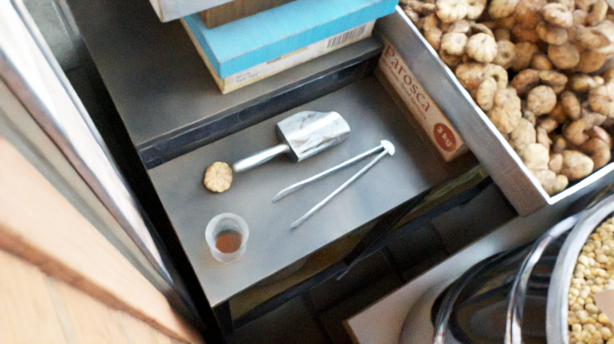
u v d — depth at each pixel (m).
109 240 0.419
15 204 0.191
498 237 1.118
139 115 0.659
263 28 0.609
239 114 0.715
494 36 0.704
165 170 0.715
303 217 0.679
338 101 0.809
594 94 0.640
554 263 0.536
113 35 0.710
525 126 0.654
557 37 0.643
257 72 0.690
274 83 0.711
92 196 0.333
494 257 0.802
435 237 1.626
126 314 0.375
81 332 0.234
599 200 1.042
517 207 0.673
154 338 0.465
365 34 0.760
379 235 1.063
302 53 0.706
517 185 0.655
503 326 0.585
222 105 0.683
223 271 0.662
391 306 1.016
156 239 0.882
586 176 0.716
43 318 0.190
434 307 0.860
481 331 0.638
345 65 0.758
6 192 0.186
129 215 0.494
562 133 0.687
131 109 0.661
